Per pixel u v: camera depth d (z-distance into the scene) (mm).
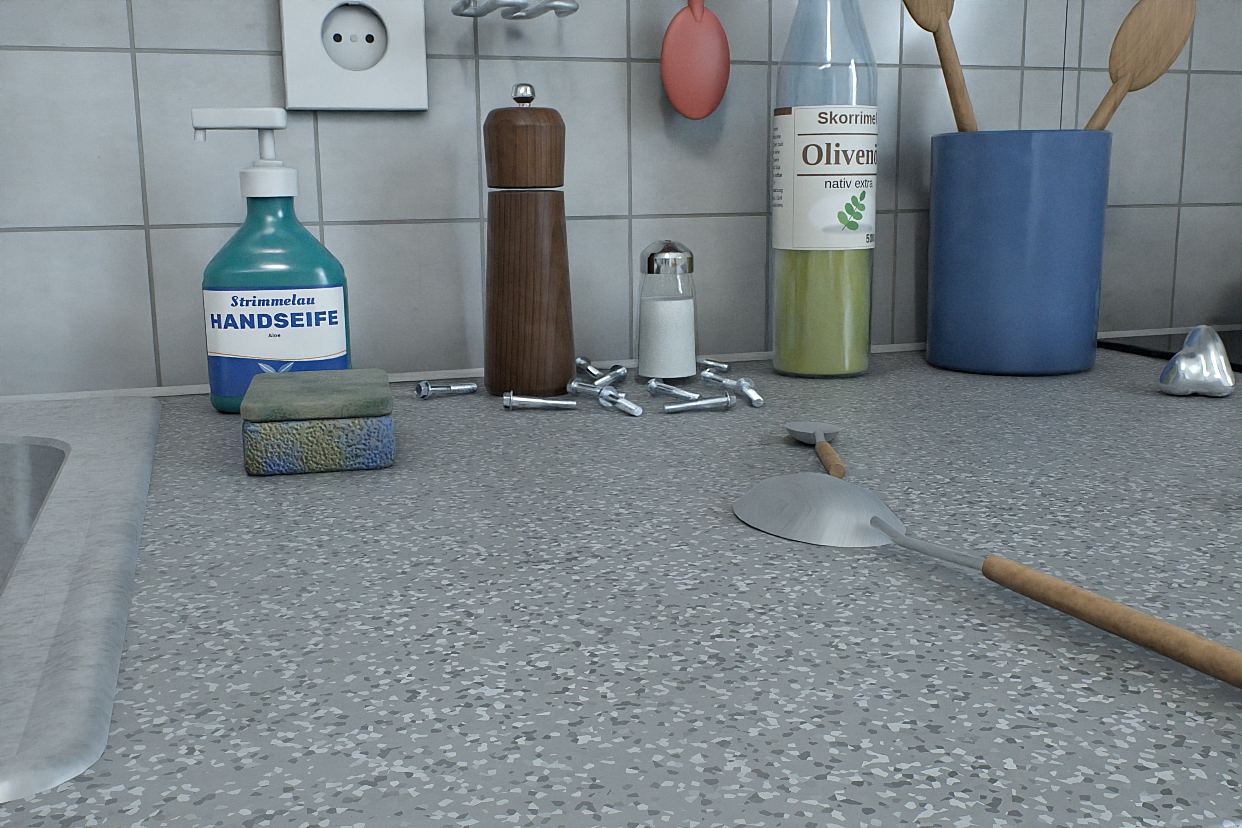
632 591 382
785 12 830
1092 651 330
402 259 778
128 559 410
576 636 345
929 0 734
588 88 797
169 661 330
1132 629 323
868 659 326
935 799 252
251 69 731
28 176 704
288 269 669
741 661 325
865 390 738
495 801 253
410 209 774
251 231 671
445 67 766
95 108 709
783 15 830
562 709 297
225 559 419
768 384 763
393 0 740
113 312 731
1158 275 964
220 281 667
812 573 397
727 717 292
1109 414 655
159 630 353
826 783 259
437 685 312
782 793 255
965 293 786
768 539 435
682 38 775
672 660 327
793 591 380
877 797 253
